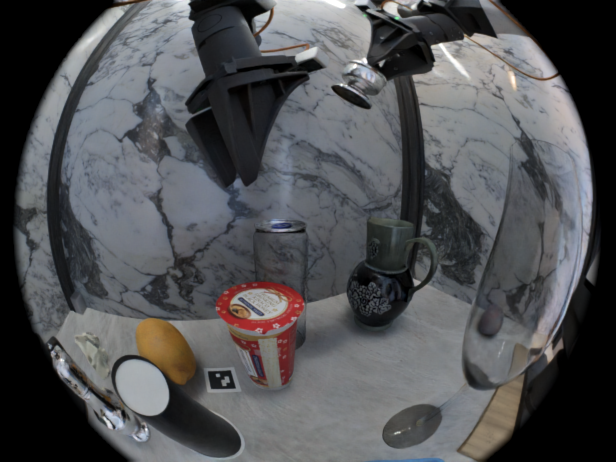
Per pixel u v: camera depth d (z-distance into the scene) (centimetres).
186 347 13.3
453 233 30.5
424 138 33.9
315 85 25.4
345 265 34.7
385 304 21.2
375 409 10.6
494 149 18.0
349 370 17.4
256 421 9.3
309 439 7.4
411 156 34.5
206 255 23.7
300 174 27.6
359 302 23.1
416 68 14.0
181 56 13.8
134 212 17.5
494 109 13.9
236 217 24.7
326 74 25.7
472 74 14.2
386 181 35.7
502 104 10.8
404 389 12.4
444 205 32.2
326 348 21.6
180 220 21.2
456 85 20.4
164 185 19.3
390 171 35.8
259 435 7.3
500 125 14.2
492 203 21.1
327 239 31.8
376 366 17.4
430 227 35.9
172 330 13.7
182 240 21.7
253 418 9.6
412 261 39.2
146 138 16.2
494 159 18.7
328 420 10.1
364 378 15.8
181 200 20.8
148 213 18.7
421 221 37.7
